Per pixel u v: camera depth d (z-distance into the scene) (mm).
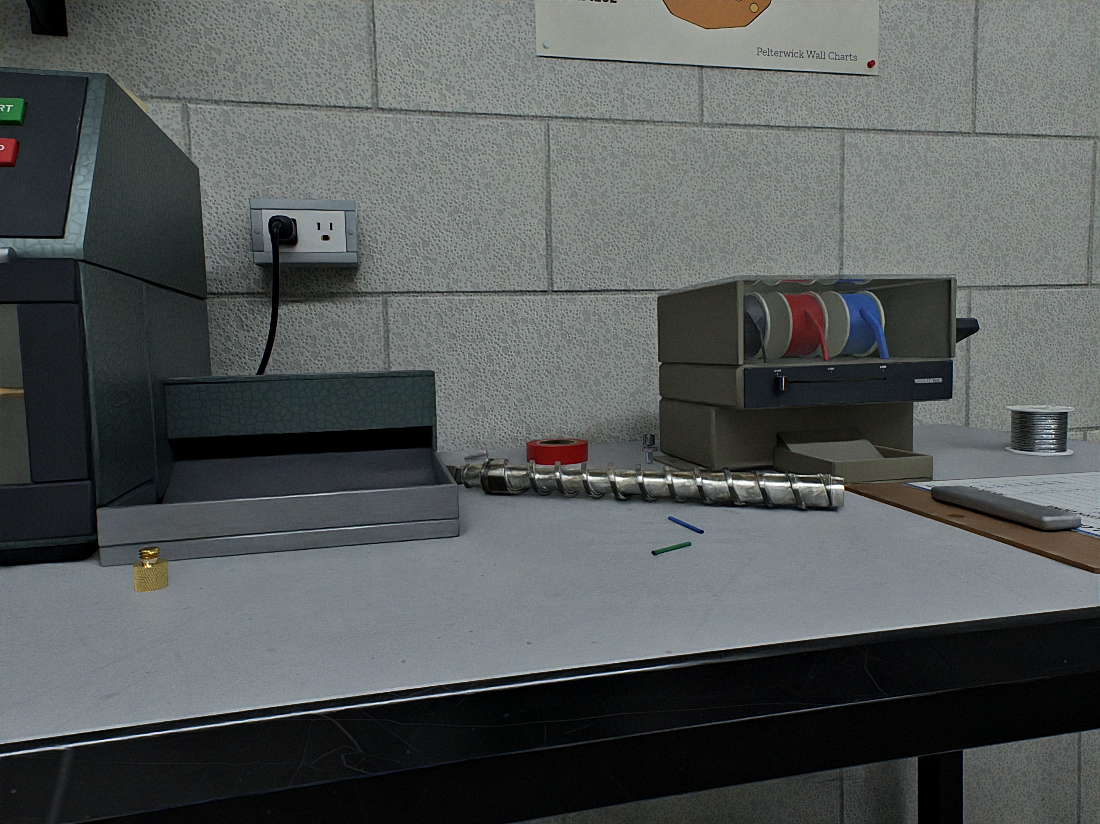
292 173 840
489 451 868
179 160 654
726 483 536
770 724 346
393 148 863
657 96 929
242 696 262
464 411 901
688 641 299
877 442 711
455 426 900
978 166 1038
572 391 930
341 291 860
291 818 300
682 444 738
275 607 353
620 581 377
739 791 1021
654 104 929
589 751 327
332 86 844
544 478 587
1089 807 1156
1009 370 1072
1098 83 1072
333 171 850
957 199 1034
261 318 843
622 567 401
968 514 489
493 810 319
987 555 408
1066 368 1094
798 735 349
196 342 683
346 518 458
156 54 802
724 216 960
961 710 369
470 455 806
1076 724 385
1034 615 323
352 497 458
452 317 891
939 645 310
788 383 630
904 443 717
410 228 873
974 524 463
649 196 935
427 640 307
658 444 890
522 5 885
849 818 1062
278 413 592
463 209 885
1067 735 1138
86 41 787
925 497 544
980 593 348
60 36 782
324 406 600
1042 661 322
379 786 307
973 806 1109
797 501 517
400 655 293
